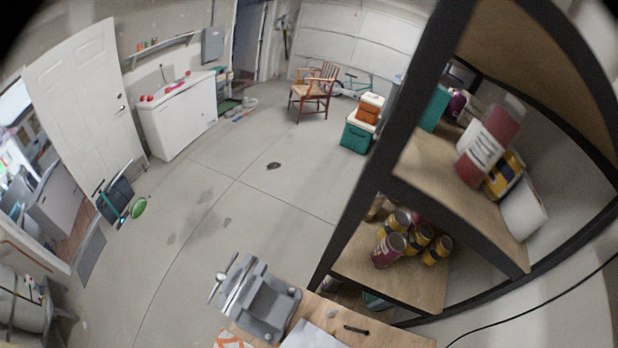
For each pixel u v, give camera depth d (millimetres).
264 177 1857
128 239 1227
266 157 1997
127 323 889
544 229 234
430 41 92
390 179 260
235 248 1471
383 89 2865
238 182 1775
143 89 1023
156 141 1447
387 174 252
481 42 175
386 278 573
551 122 174
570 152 124
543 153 239
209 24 1075
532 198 200
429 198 252
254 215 1641
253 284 393
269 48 2526
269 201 1735
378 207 589
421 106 159
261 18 1795
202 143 1973
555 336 108
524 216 227
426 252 588
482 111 411
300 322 485
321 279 635
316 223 1718
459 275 582
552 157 200
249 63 2835
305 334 468
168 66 1122
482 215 261
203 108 1763
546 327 143
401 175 248
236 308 361
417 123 177
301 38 2387
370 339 496
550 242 205
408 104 164
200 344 1057
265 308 418
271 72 3191
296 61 2891
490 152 215
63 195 667
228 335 427
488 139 206
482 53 249
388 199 725
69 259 755
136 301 1018
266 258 1488
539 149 255
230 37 1584
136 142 1277
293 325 482
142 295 1065
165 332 1004
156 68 979
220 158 1890
